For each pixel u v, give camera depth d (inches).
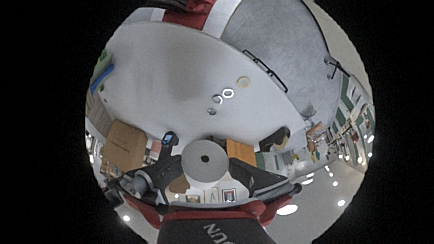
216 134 12.03
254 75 5.44
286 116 9.65
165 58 3.58
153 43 2.38
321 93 38.46
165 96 6.06
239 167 3.98
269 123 10.67
